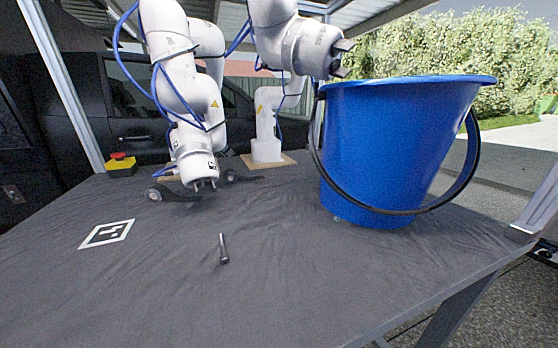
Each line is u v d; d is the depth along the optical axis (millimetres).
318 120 883
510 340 855
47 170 1146
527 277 1157
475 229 345
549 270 1202
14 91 983
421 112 248
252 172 636
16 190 1131
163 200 460
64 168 1179
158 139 1302
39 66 1084
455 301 421
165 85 328
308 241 320
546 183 293
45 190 1182
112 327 200
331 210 399
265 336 191
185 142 353
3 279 256
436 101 240
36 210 1207
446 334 450
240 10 3029
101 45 2062
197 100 357
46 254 298
